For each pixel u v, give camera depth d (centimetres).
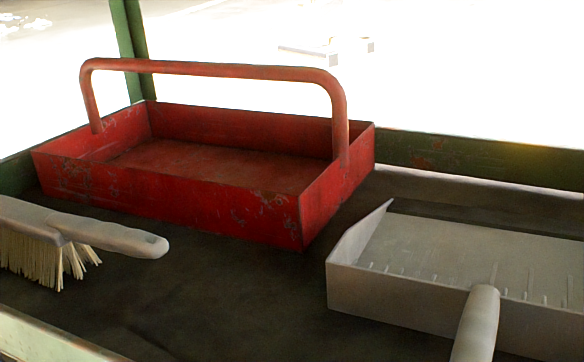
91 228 45.6
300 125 71.6
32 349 40.0
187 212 57.4
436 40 231.5
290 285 47.8
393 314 41.6
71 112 175.0
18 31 363.6
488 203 58.4
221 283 48.9
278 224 52.0
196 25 324.9
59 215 48.8
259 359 39.9
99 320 45.5
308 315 43.9
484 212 56.3
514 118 137.7
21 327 39.3
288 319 43.7
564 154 58.3
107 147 77.6
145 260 53.4
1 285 51.4
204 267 51.5
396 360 38.7
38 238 49.1
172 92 189.1
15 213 51.6
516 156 61.0
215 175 70.5
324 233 55.4
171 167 74.1
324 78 54.1
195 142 82.0
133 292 48.7
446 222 54.6
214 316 44.8
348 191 61.4
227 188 53.1
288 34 274.0
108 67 67.7
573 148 57.4
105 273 51.9
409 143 67.0
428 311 40.0
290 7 365.3
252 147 77.1
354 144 60.8
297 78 55.5
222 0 436.0
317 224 54.4
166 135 84.3
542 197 58.7
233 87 187.4
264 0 413.8
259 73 57.4
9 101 194.3
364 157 64.7
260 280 48.9
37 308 47.7
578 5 283.0
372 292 41.6
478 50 208.7
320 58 204.0
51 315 46.6
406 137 66.9
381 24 277.8
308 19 207.2
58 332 36.2
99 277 51.3
